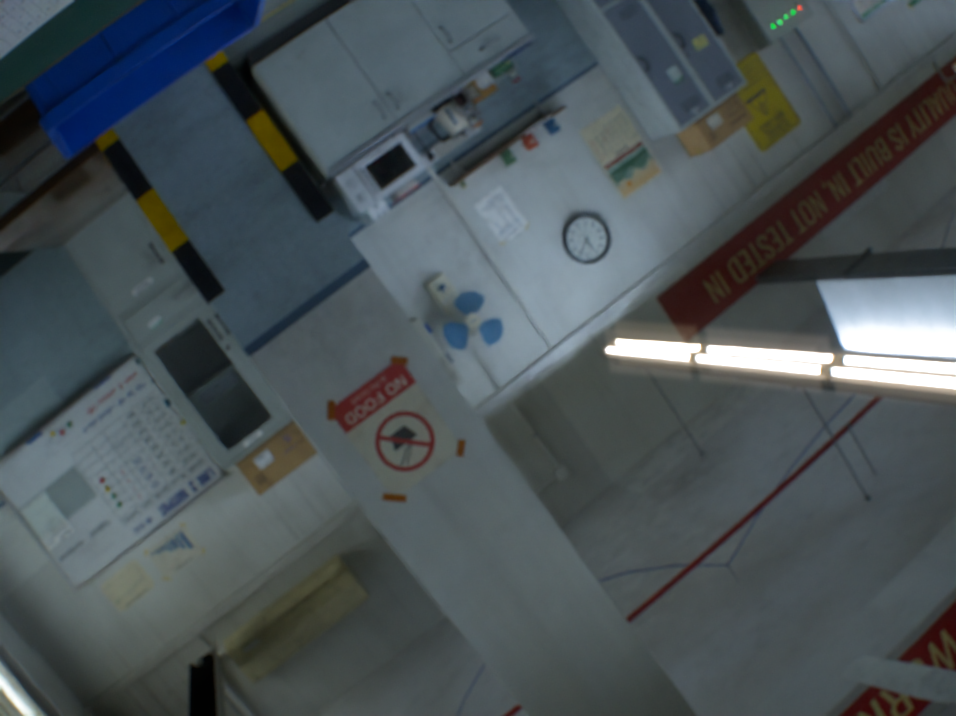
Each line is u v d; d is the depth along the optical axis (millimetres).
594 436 6823
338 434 2579
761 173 7066
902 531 4238
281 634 6159
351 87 5825
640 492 6451
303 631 6193
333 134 5811
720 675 4203
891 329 3756
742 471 5794
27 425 5925
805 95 7142
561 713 2752
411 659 6326
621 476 6877
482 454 2671
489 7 6006
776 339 7135
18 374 5901
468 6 5975
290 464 5958
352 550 6455
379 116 5872
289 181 2520
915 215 7414
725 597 4738
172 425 6139
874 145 7298
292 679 6383
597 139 6754
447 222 6533
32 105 3137
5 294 5863
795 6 6919
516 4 6592
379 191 5994
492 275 6616
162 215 2446
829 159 7199
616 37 6284
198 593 6221
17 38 846
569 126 6708
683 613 4853
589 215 6719
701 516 5635
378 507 2610
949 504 4162
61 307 5957
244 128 2493
